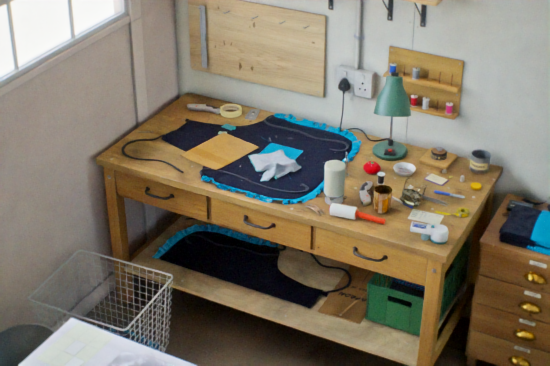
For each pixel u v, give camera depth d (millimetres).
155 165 4133
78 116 4113
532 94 3893
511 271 3811
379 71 4204
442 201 3843
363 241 3718
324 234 3797
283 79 4455
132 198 4255
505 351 4009
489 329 3998
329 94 4389
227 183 3992
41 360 2891
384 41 4122
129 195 4240
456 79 4026
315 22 4229
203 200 4033
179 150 4246
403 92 3894
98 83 4185
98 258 4521
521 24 3776
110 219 4365
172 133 4355
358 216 3732
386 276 4224
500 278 3853
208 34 4545
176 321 4475
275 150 4235
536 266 3742
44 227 4083
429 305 3694
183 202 4096
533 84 3870
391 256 3684
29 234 3999
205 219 4094
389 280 4285
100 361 2889
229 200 3923
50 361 2887
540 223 3812
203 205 4046
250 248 4597
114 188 4256
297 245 3893
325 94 4399
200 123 4468
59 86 3943
